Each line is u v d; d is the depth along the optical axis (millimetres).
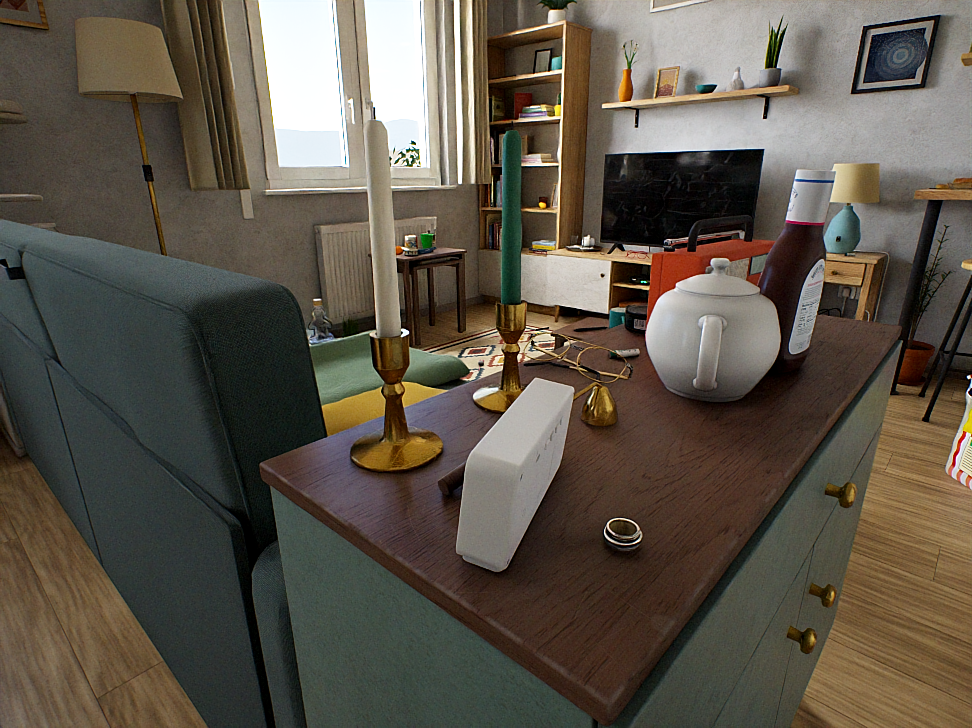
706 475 457
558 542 375
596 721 285
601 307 3590
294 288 3322
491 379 676
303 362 659
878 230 2886
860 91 2776
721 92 3062
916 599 1363
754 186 3021
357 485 446
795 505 481
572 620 310
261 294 621
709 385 539
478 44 3729
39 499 1819
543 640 296
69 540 1611
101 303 759
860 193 2674
